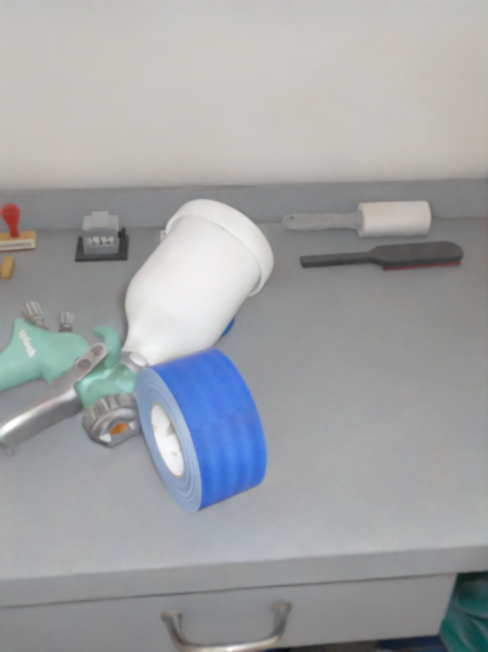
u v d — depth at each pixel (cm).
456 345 92.6
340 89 109.9
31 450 76.4
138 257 108.8
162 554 66.2
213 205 82.8
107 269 105.9
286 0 102.2
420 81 110.4
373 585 74.7
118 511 70.1
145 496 71.7
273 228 117.0
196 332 78.8
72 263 107.1
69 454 76.0
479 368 88.9
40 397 75.3
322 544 67.4
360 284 103.9
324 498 71.9
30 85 105.2
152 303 77.8
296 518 69.8
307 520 69.6
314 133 113.4
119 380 76.0
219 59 105.8
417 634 80.4
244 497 71.8
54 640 74.6
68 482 73.0
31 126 108.5
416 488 73.1
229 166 115.1
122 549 66.6
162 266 79.2
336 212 118.3
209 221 82.5
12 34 101.2
